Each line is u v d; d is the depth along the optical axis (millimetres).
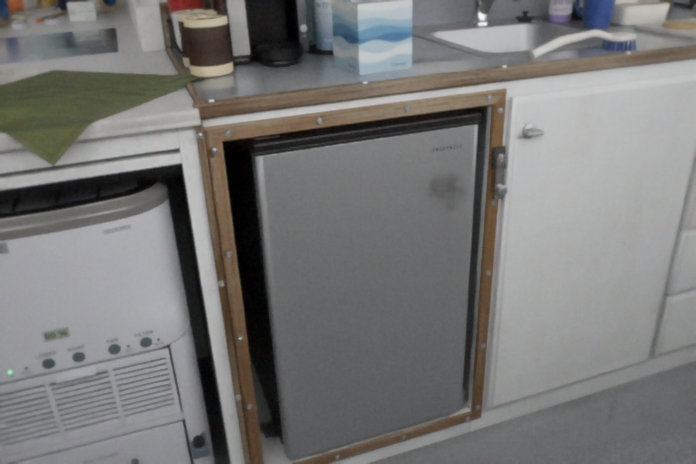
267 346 1359
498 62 1243
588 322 1527
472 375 1498
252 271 1372
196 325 1834
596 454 1490
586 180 1337
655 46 1348
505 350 1466
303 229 1158
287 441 1362
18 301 1051
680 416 1591
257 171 1087
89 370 1143
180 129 1021
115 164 1013
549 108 1228
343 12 1185
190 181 1063
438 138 1176
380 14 1152
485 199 1292
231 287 1164
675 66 1319
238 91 1097
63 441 1190
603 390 1692
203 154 1039
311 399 1332
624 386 1703
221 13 1295
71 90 1153
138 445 1255
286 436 1356
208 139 1036
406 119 1180
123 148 1003
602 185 1359
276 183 1102
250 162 1131
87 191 1100
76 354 1123
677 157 1402
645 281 1537
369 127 1161
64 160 979
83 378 1153
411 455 1511
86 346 1126
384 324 1316
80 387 1156
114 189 1103
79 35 1807
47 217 1017
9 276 1029
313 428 1368
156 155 1037
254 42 1367
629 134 1326
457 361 1434
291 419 1336
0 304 1045
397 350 1358
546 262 1395
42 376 1124
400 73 1181
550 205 1331
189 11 1302
